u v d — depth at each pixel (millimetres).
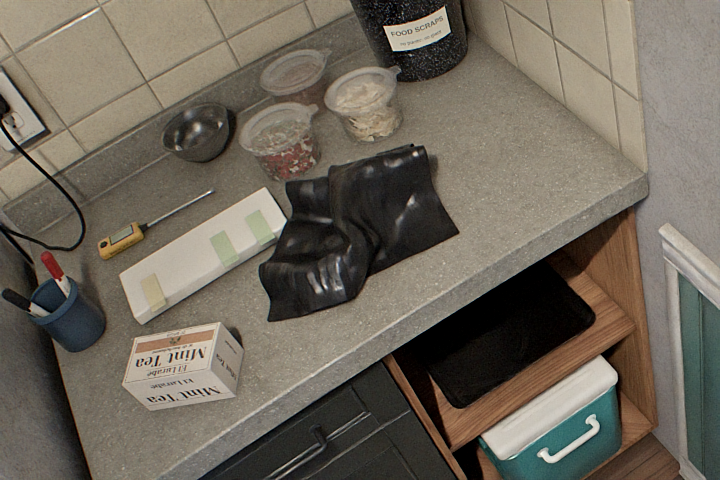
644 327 1490
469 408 1405
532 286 1550
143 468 883
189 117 1187
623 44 943
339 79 1286
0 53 929
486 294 1545
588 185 1102
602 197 1089
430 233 1059
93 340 988
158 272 1026
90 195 1159
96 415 928
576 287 1546
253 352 970
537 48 1155
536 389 1420
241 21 1159
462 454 1788
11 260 1056
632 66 958
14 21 916
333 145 1187
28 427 823
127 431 913
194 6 1090
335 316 995
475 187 1112
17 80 971
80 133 1092
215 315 1008
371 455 1171
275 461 1041
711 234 1070
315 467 1101
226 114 1159
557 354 1460
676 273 1212
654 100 980
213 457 919
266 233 1050
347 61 1315
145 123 1153
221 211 1121
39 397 902
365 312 996
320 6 1234
